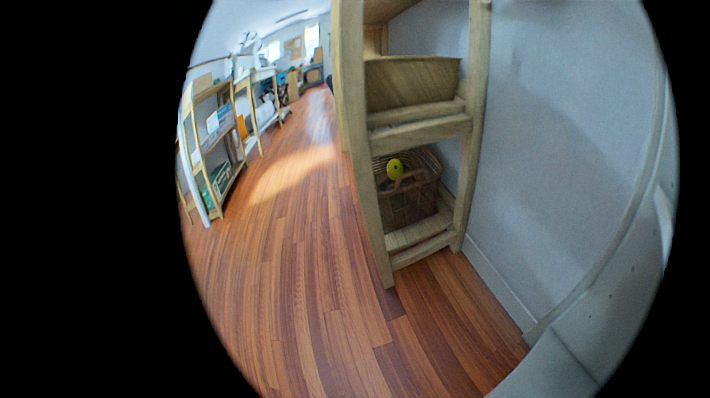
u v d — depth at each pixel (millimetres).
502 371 260
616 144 131
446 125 365
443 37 479
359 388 217
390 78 327
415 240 520
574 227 224
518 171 346
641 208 70
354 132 269
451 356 326
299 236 595
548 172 274
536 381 132
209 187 326
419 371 290
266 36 3128
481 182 471
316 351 265
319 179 928
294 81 2932
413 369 294
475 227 531
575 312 169
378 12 635
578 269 208
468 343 354
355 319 393
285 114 1953
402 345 351
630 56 64
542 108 262
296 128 1660
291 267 468
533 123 288
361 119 267
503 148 376
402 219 529
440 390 242
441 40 492
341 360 274
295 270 465
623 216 114
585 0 103
